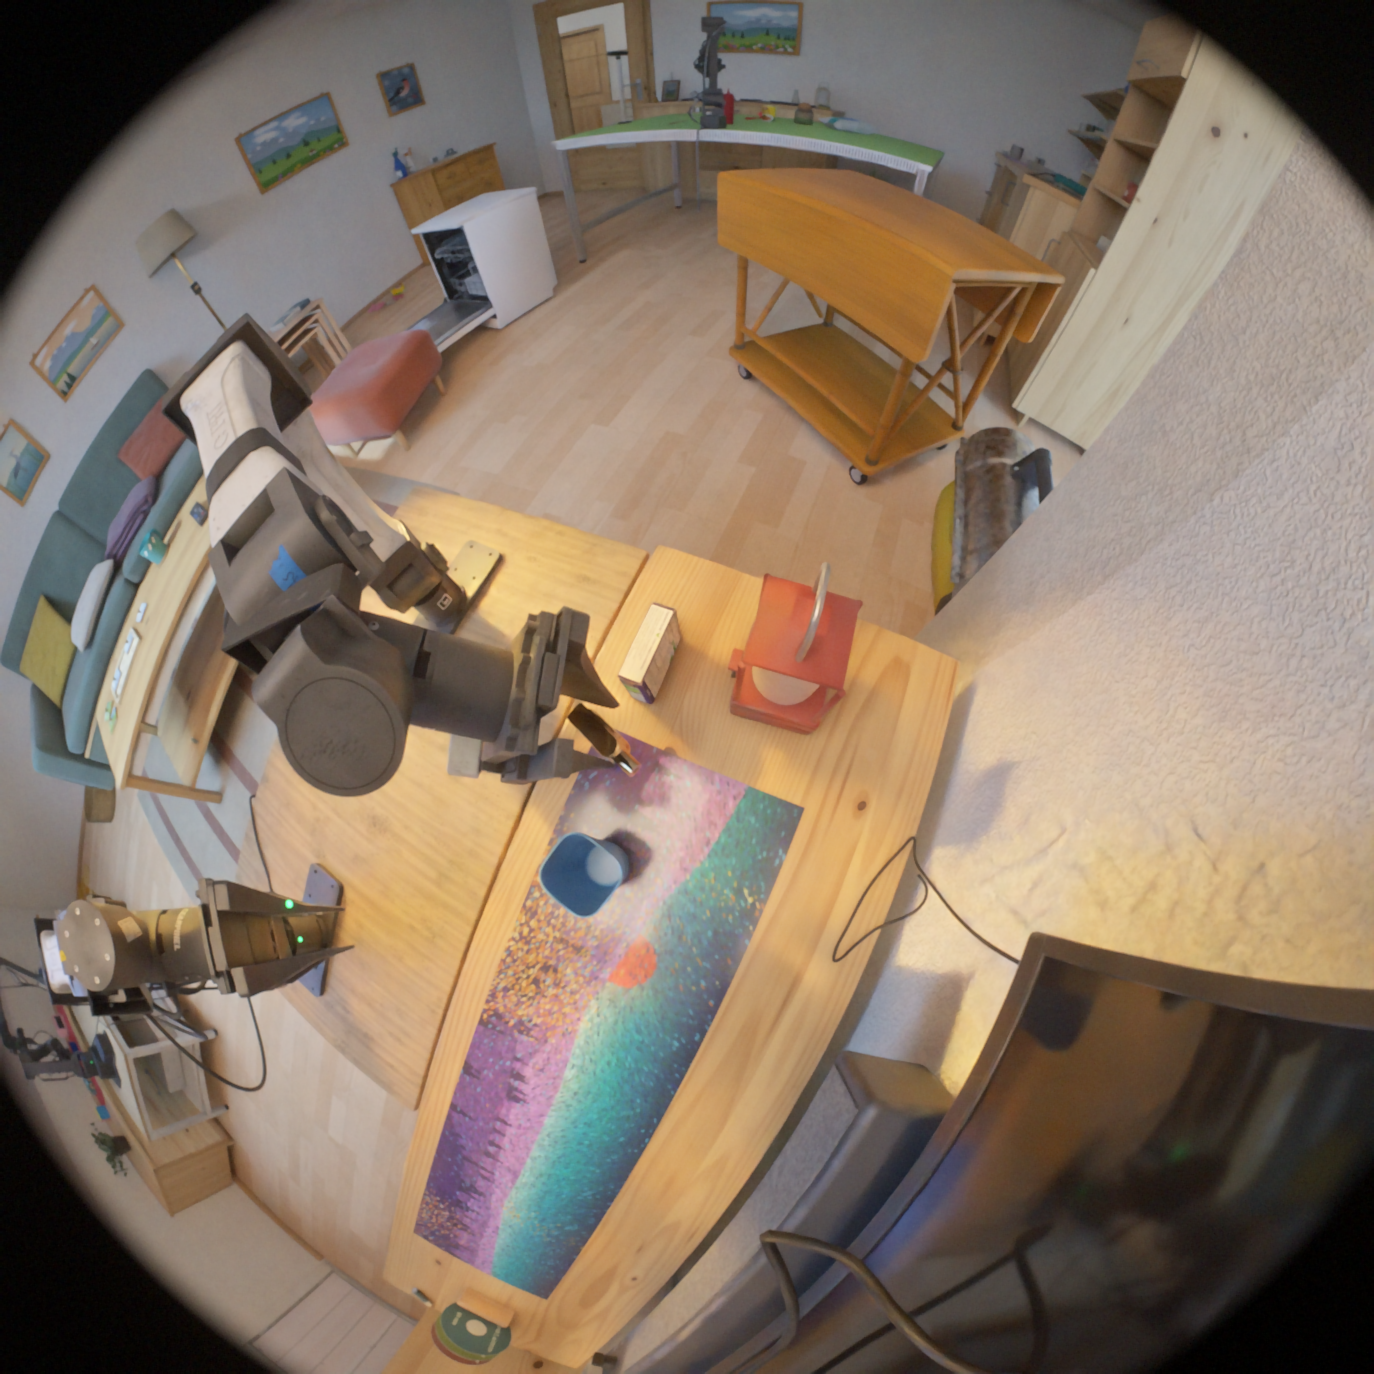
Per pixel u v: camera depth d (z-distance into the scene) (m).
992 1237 0.064
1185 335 0.168
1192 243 0.339
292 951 0.349
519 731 0.221
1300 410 0.073
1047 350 0.993
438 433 1.330
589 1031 0.390
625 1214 0.305
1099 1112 0.073
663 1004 0.402
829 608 0.329
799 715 0.440
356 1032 0.379
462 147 1.404
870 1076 0.219
